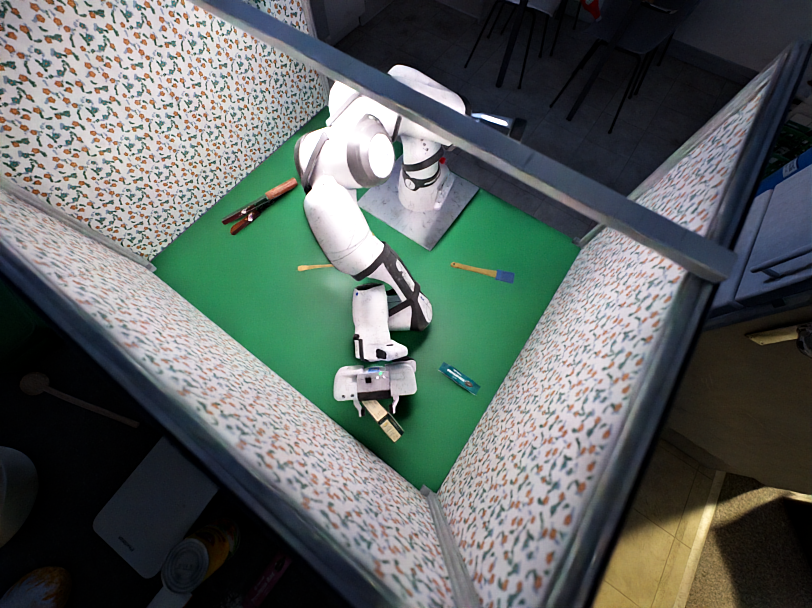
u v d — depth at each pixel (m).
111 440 0.638
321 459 0.470
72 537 0.580
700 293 0.314
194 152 0.900
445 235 1.020
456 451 0.799
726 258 0.307
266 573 0.547
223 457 0.257
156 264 0.975
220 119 0.908
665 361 0.288
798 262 0.862
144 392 0.277
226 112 0.910
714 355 0.850
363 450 0.740
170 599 0.522
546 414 0.480
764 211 1.132
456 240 1.014
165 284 0.932
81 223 0.756
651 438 0.265
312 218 0.552
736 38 2.189
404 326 0.758
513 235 1.022
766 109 0.403
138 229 0.892
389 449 0.799
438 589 0.345
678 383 0.281
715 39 2.250
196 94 0.819
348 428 0.816
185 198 0.956
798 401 0.803
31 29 0.546
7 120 0.581
